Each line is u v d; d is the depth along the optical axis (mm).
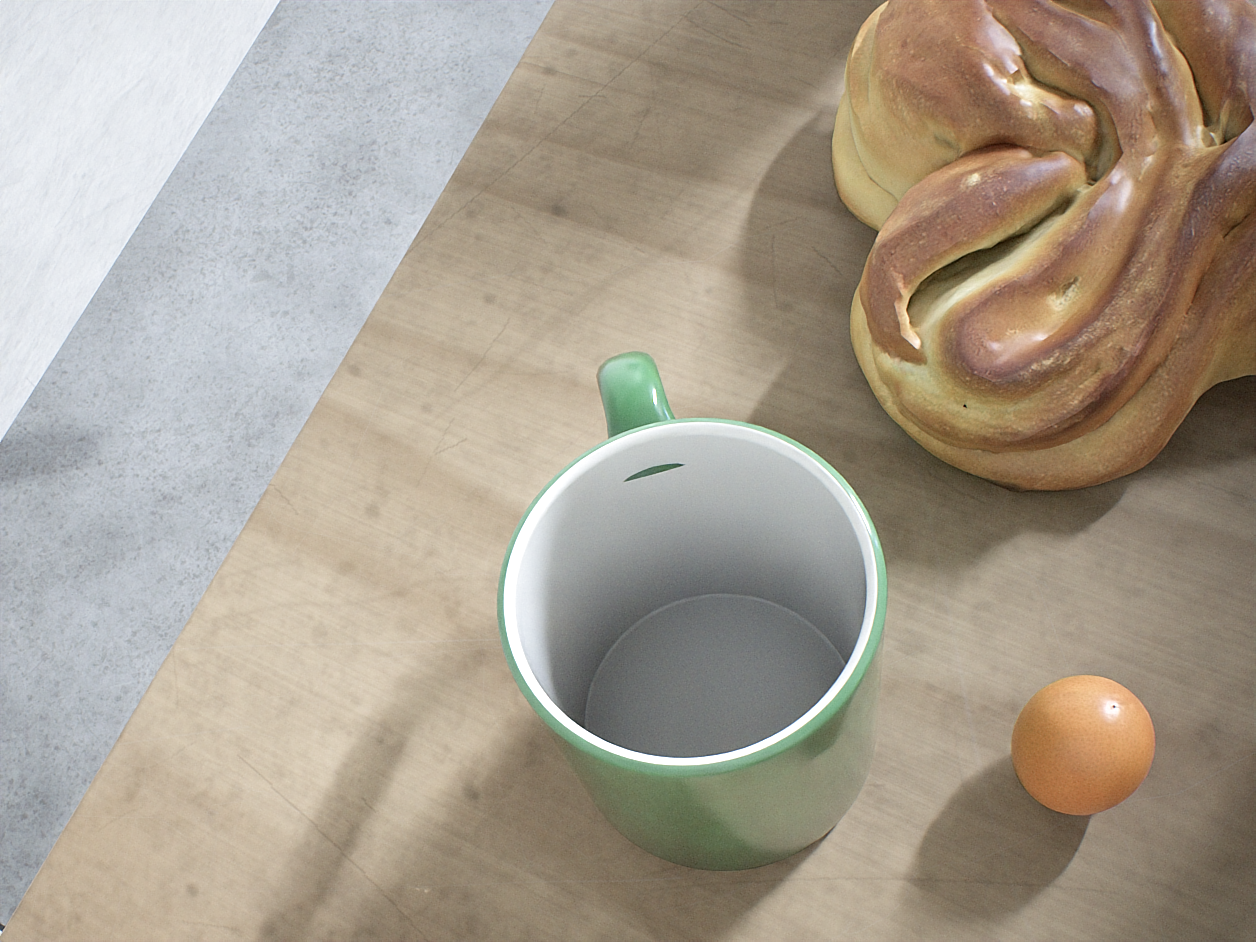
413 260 521
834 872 421
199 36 1658
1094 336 413
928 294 439
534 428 489
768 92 510
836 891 419
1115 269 417
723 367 480
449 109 1641
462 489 488
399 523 489
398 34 1691
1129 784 387
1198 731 411
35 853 1463
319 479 502
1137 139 423
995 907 409
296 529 497
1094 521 437
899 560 446
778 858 418
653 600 445
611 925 431
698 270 494
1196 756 409
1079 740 385
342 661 478
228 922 458
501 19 1664
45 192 1554
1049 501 442
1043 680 425
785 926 420
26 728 1511
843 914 417
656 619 450
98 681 1509
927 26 448
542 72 535
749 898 424
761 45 517
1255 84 419
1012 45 438
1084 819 411
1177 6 438
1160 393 418
